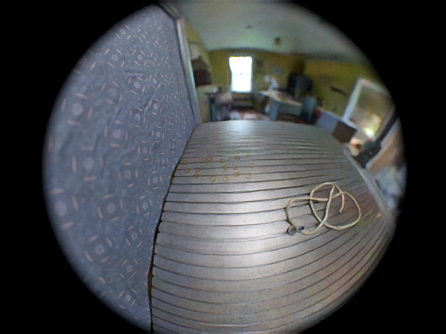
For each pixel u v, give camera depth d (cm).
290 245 19.9
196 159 44.6
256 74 253.7
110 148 12.4
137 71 13.2
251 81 276.5
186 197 32.2
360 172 28.3
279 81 260.5
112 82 8.2
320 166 36.2
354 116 156.7
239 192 33.4
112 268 5.9
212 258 19.4
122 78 10.2
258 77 262.0
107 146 11.6
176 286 13.1
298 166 37.5
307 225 21.7
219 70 249.1
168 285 12.9
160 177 30.2
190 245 21.8
